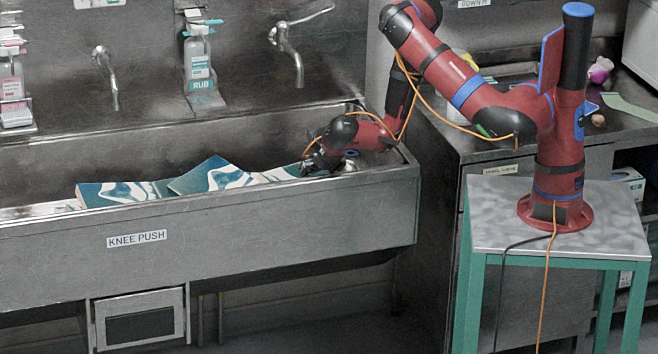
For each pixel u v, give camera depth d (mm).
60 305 3670
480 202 3608
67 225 3527
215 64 4017
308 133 3878
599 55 4572
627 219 3549
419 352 4495
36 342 4299
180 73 3914
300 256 3838
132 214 3582
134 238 3621
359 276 4646
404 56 3416
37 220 3497
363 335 4573
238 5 3962
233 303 4509
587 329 4397
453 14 4330
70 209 3807
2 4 3709
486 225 3499
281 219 3761
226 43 4001
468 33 4381
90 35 3839
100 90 3922
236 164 4161
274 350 4479
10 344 4273
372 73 4318
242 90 4086
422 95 4281
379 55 4298
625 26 4483
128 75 3933
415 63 3391
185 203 3625
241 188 3699
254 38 4026
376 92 4353
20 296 3574
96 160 3987
